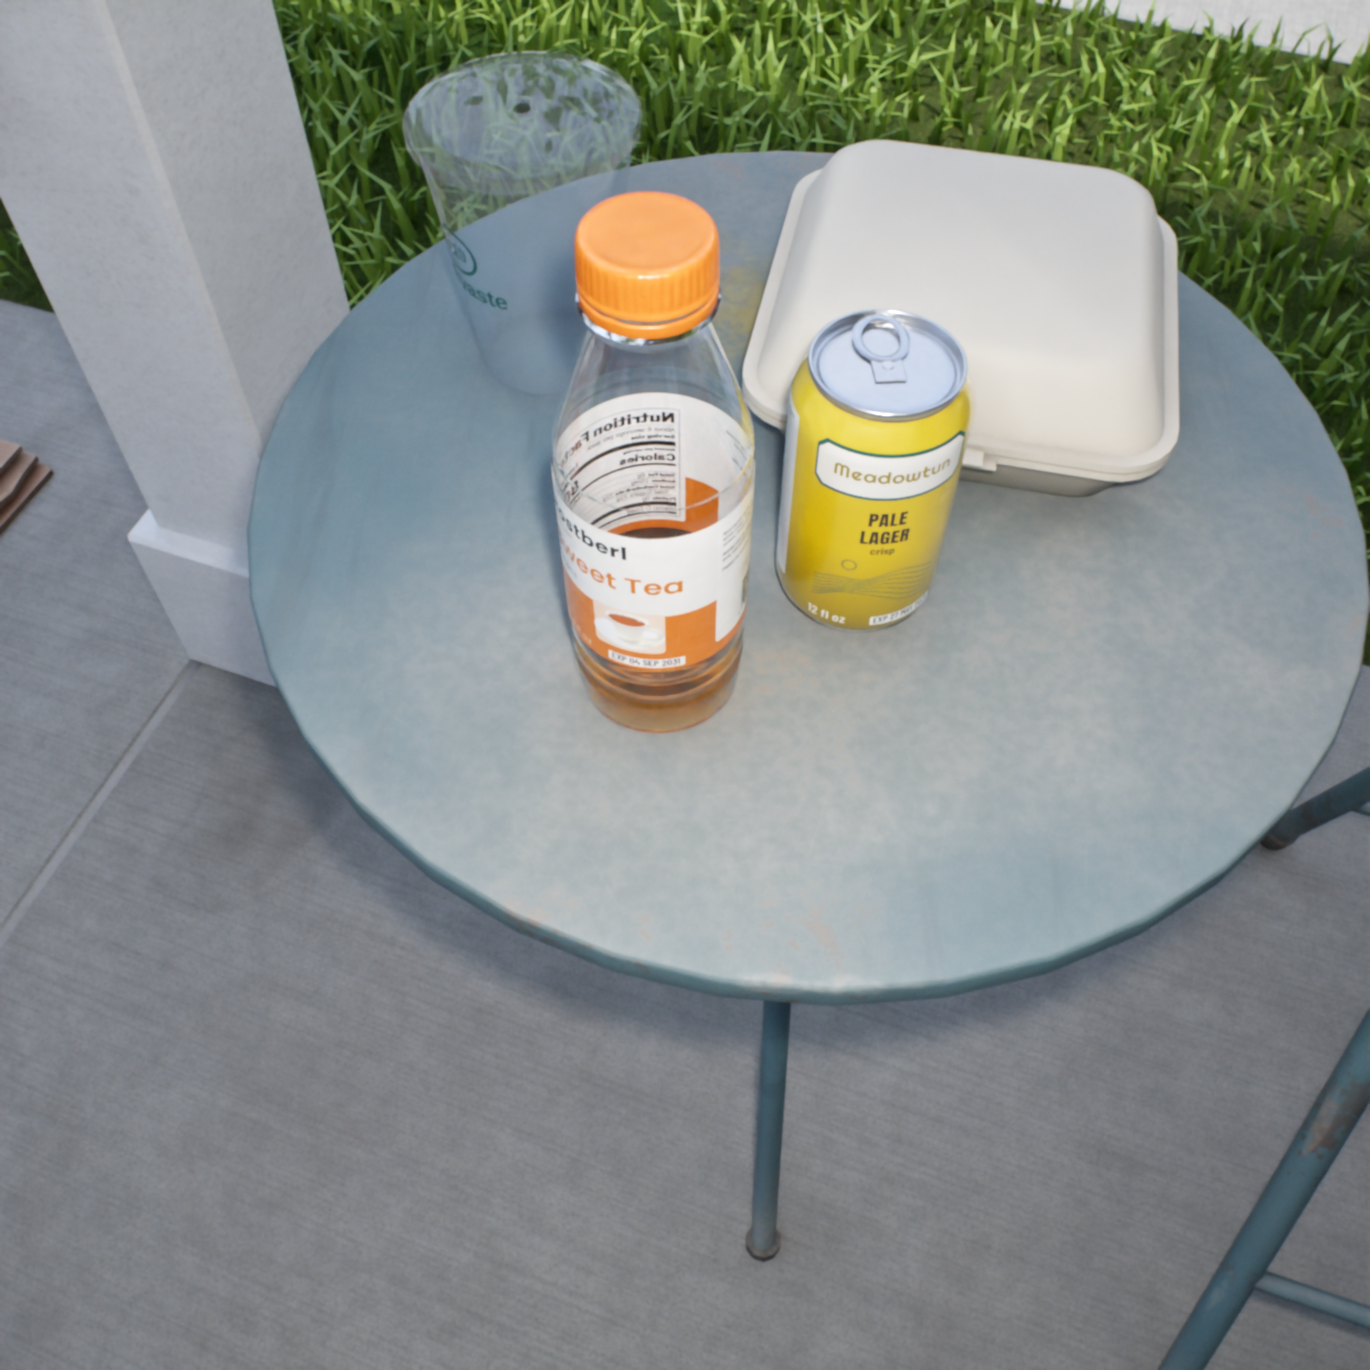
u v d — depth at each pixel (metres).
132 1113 0.937
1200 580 0.549
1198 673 0.521
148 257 0.786
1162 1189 0.902
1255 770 0.495
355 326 0.647
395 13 1.834
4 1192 0.904
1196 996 0.984
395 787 0.493
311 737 0.506
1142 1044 0.963
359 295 1.373
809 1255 0.880
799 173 0.720
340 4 1.760
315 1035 0.971
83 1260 0.878
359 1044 0.967
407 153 1.601
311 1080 0.951
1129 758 0.499
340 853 1.060
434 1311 0.860
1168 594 0.545
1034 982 0.992
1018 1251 0.880
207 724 1.133
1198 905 1.028
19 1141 0.925
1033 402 0.529
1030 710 0.512
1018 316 0.535
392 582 0.551
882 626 0.522
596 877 0.471
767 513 0.572
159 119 0.712
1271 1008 0.978
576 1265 0.877
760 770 0.496
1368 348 1.376
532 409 0.611
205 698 1.149
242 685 1.157
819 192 0.601
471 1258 0.880
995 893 0.466
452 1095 0.945
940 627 0.536
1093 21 1.774
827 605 0.513
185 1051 0.964
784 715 0.511
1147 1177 0.907
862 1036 0.969
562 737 0.506
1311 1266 0.871
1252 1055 0.957
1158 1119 0.931
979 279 0.549
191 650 1.154
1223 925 1.018
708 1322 0.856
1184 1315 0.855
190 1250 0.882
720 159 0.728
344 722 0.510
